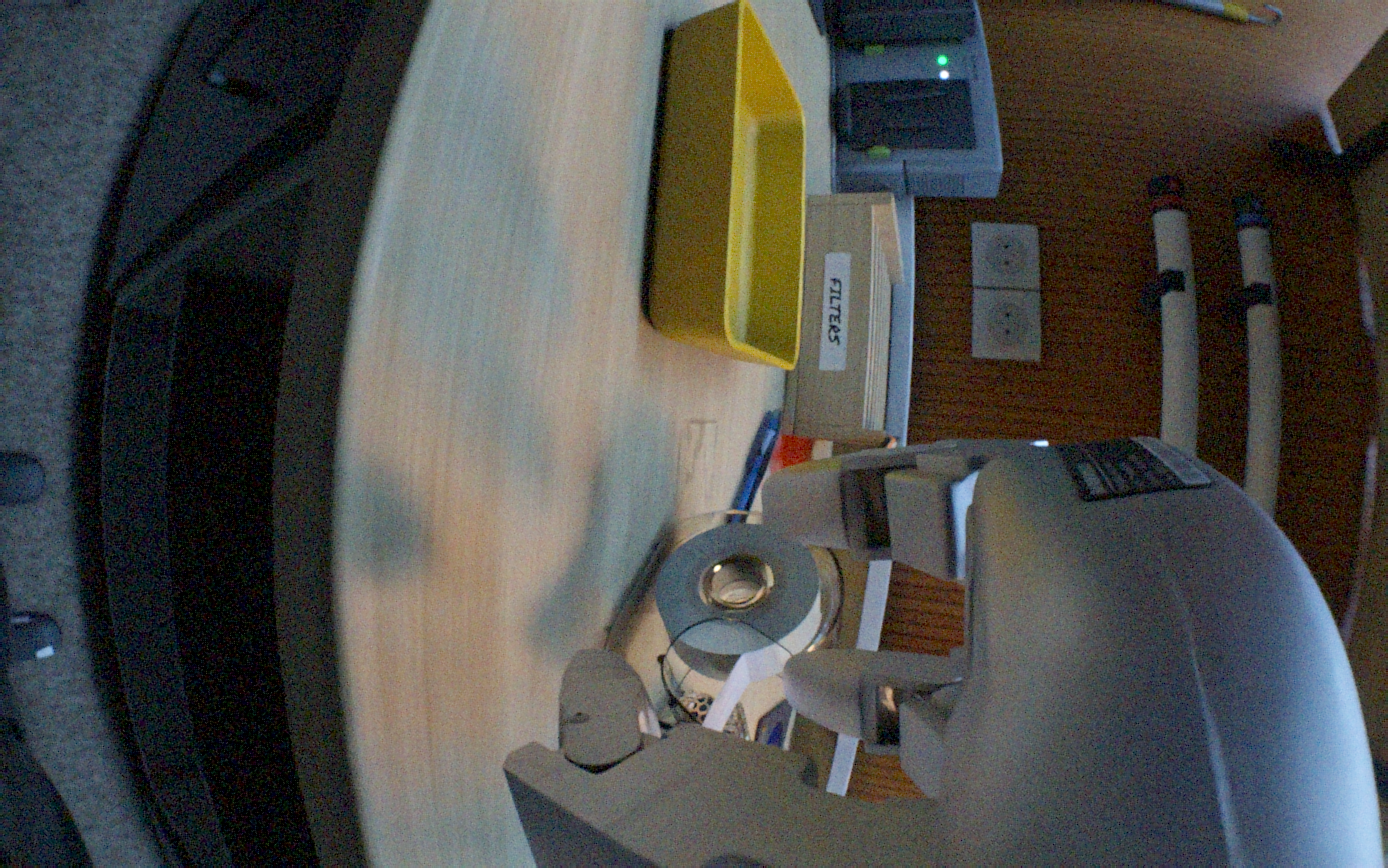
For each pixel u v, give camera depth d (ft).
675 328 0.631
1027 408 1.809
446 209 0.365
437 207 0.358
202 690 1.095
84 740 1.432
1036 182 1.783
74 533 1.578
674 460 0.764
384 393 0.338
